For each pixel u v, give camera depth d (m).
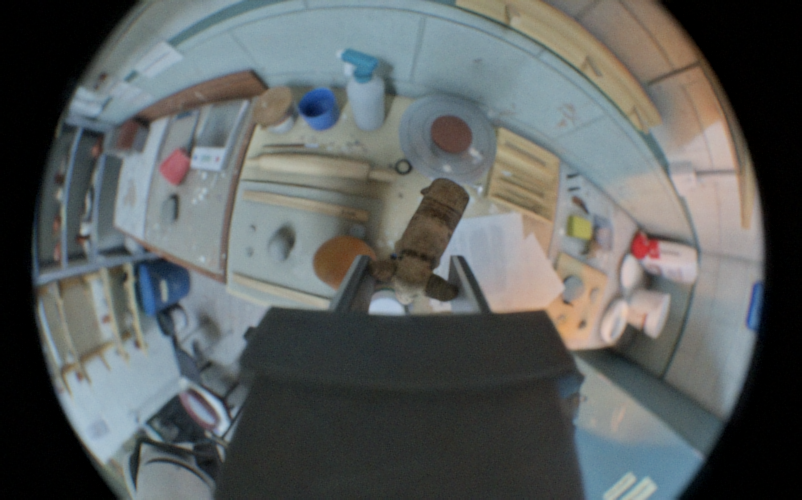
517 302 0.513
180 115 0.348
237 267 0.449
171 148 0.380
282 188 0.431
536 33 0.125
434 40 0.223
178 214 0.423
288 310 0.057
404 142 0.371
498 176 0.460
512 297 0.510
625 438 0.222
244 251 0.445
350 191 0.454
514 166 0.458
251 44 0.203
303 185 0.445
